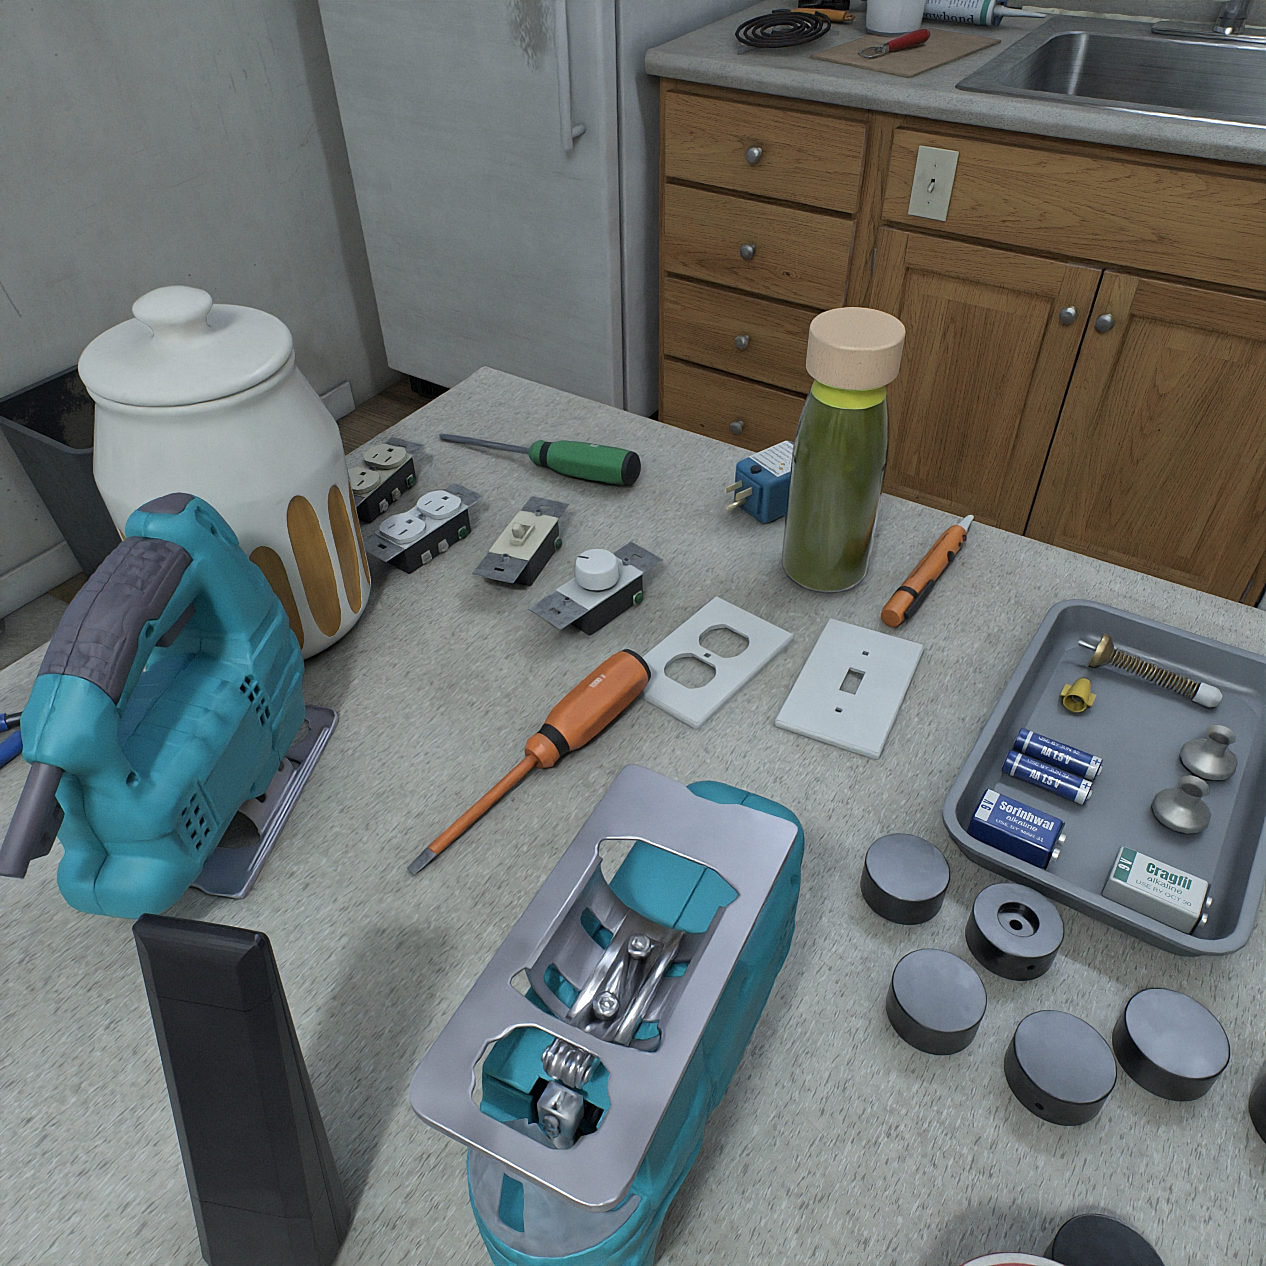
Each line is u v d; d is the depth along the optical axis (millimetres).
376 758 661
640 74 2021
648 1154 319
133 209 2118
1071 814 617
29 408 2051
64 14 1895
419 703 697
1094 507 1999
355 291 2680
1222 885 578
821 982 543
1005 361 1931
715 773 649
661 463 915
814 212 1977
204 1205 419
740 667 713
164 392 587
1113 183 1675
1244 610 755
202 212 2246
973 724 677
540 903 349
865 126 1831
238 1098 384
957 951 555
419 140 2241
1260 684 684
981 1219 460
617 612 757
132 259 2152
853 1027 524
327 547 685
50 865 604
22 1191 475
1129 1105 496
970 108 1709
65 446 1883
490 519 854
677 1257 449
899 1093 500
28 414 2053
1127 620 713
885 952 555
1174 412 1821
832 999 536
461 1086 302
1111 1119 491
